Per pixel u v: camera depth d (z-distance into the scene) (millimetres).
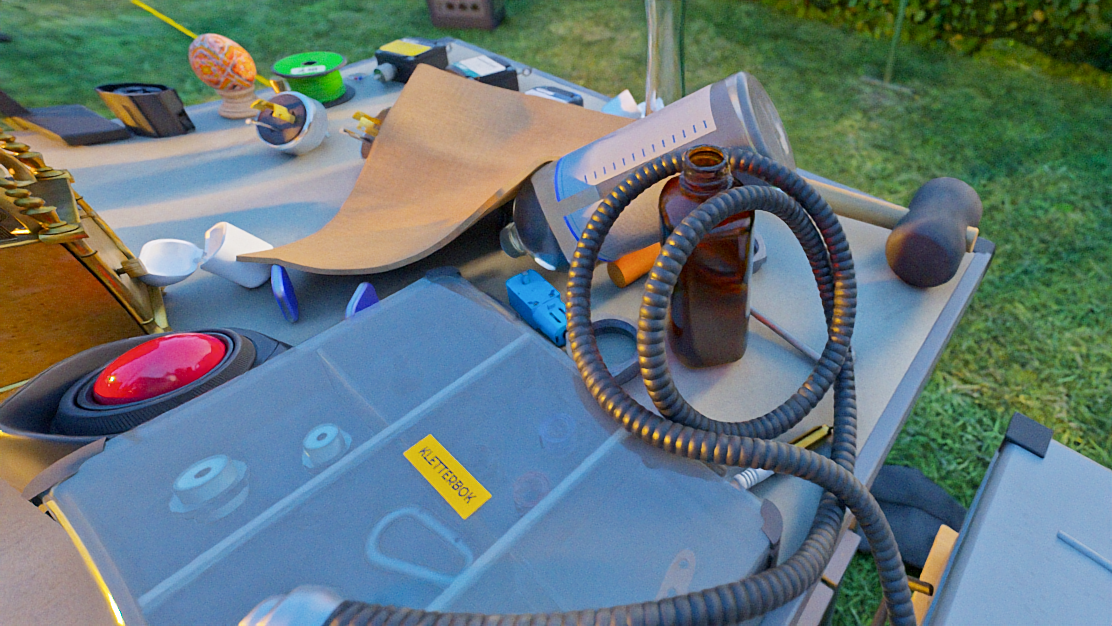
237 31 2773
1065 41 2469
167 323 409
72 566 320
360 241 485
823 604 684
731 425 338
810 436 360
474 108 610
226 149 611
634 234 419
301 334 421
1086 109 2427
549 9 3230
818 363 375
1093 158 2143
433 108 590
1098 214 1868
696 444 298
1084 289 1589
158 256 444
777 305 463
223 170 581
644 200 401
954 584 373
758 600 247
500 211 507
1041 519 408
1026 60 2656
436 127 580
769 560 283
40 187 387
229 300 446
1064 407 1255
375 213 526
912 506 1032
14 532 335
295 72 669
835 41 2851
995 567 381
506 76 715
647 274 485
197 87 2287
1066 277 1629
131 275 393
